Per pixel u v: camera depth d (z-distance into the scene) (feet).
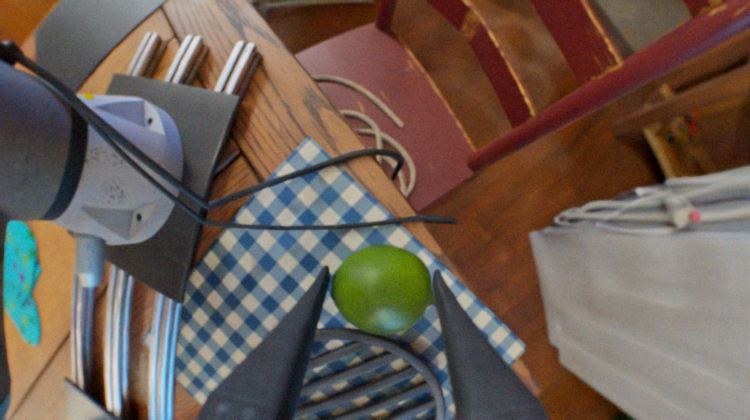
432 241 0.725
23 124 0.212
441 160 1.754
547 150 3.343
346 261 0.583
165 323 0.615
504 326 0.719
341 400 0.633
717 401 0.813
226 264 0.697
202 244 0.700
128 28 0.708
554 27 0.776
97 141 0.376
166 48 0.720
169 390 0.640
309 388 0.632
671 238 1.256
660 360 1.371
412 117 1.760
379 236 0.717
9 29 1.752
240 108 0.721
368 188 0.725
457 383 0.336
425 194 1.740
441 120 1.767
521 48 3.407
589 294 2.267
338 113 0.733
